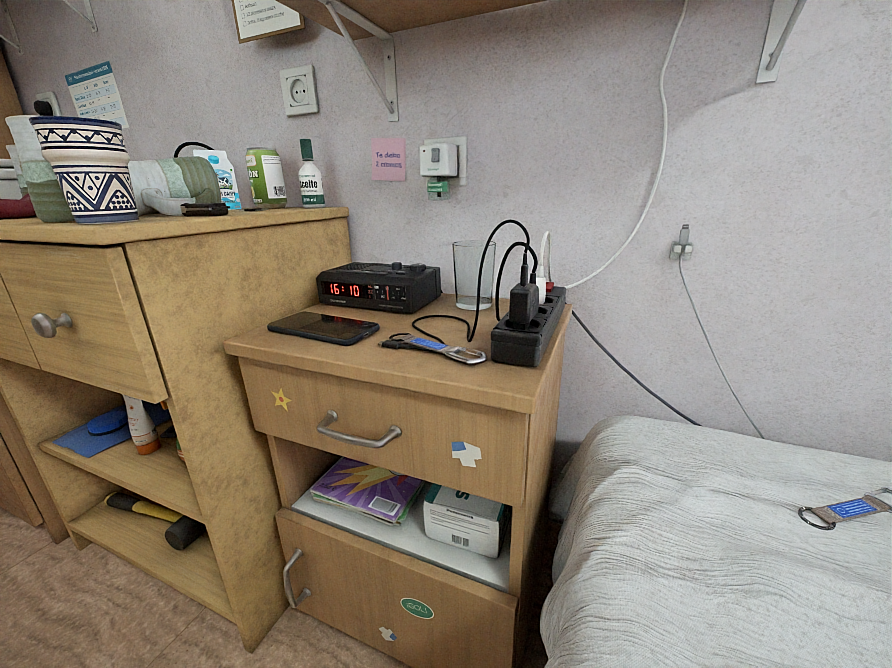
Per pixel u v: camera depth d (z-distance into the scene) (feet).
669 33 1.709
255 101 2.677
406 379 1.373
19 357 2.042
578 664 1.016
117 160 1.493
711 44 1.667
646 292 2.090
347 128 2.470
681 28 1.688
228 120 2.823
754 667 0.946
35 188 1.586
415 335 1.733
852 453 1.956
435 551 1.856
